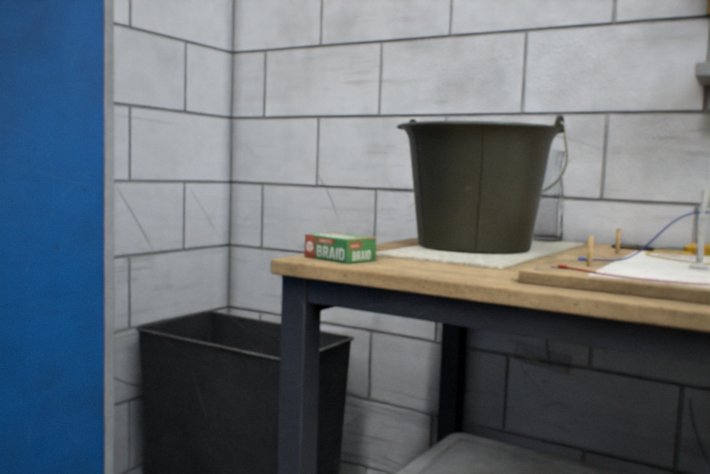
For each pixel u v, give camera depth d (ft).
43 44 3.563
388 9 6.053
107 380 4.087
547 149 4.174
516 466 4.792
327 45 6.430
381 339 6.308
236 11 6.934
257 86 6.858
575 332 2.974
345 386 5.808
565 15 5.277
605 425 5.321
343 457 6.611
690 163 4.897
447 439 5.186
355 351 6.462
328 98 6.435
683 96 4.893
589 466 4.787
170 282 6.507
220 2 6.787
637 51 5.030
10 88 3.429
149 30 6.055
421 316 3.353
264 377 5.194
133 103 5.968
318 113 6.504
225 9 6.855
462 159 4.009
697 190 4.885
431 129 4.068
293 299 3.728
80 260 3.860
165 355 5.731
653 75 4.985
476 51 5.662
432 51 5.863
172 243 6.490
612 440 5.301
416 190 4.336
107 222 3.997
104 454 4.124
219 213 7.014
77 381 3.906
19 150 3.496
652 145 5.018
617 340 2.886
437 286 3.190
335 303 3.608
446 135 4.022
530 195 4.131
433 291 3.202
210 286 6.985
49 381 3.750
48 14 3.574
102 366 4.048
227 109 6.995
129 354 6.149
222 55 6.870
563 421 5.488
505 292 3.022
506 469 4.737
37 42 3.534
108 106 3.940
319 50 6.452
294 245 6.749
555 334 3.019
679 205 4.970
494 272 3.466
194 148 6.639
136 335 6.201
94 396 4.015
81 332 3.903
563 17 5.285
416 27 5.926
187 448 5.711
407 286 3.271
